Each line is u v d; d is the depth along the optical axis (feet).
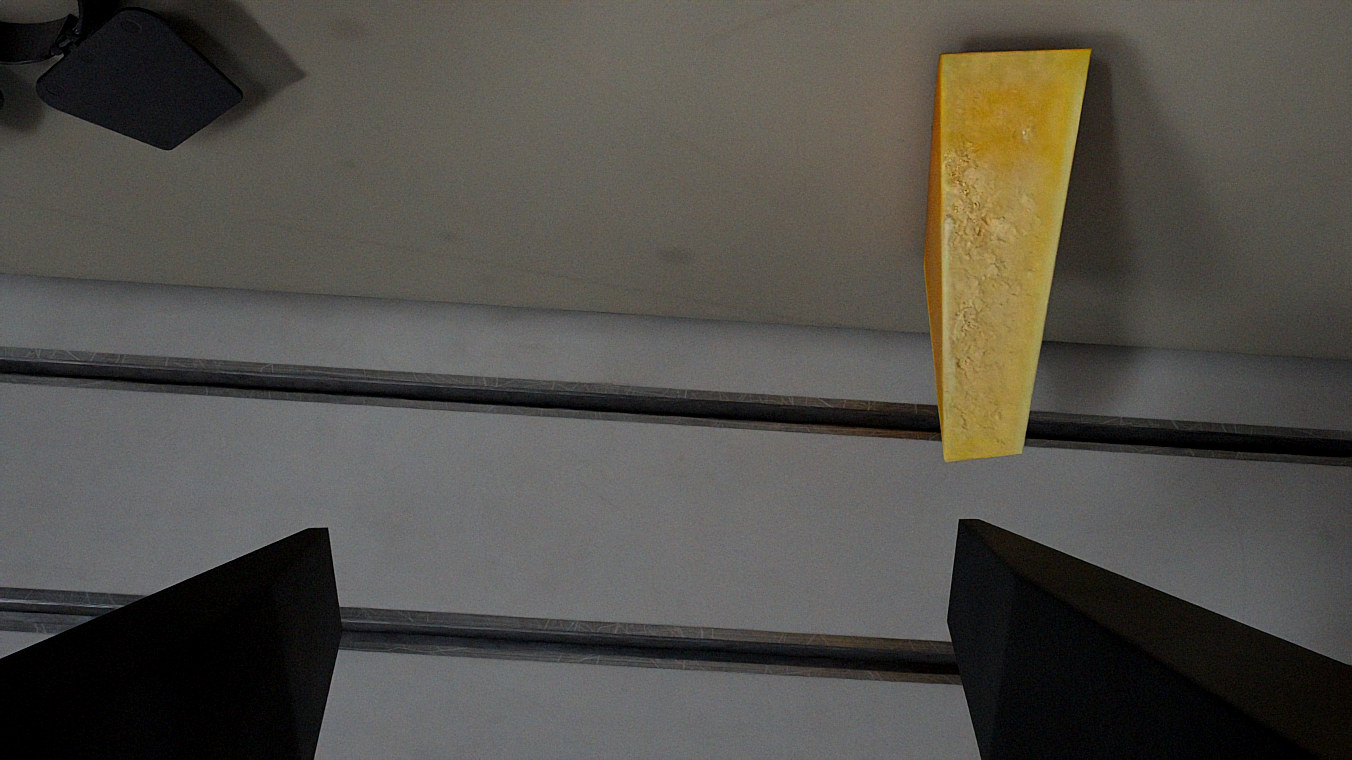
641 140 1.316
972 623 0.330
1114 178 1.338
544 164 1.356
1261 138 1.275
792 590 1.466
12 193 1.439
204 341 1.574
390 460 1.514
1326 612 1.489
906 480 1.538
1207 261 1.458
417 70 1.240
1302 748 0.195
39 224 1.489
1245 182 1.335
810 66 1.213
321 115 1.302
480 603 1.439
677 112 1.277
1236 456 1.575
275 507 1.479
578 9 1.162
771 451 1.546
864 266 1.494
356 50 1.219
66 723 0.210
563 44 1.201
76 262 1.554
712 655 1.463
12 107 1.311
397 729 1.369
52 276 1.587
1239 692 0.218
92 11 1.131
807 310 1.581
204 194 1.426
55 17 1.198
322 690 0.331
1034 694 0.287
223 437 1.516
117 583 1.427
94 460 1.493
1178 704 0.228
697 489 1.518
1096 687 0.258
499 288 1.566
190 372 1.561
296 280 1.569
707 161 1.341
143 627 0.256
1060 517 1.526
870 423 1.604
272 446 1.514
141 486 1.482
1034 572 0.291
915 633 1.450
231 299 1.603
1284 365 1.642
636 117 1.285
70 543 1.445
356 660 1.401
